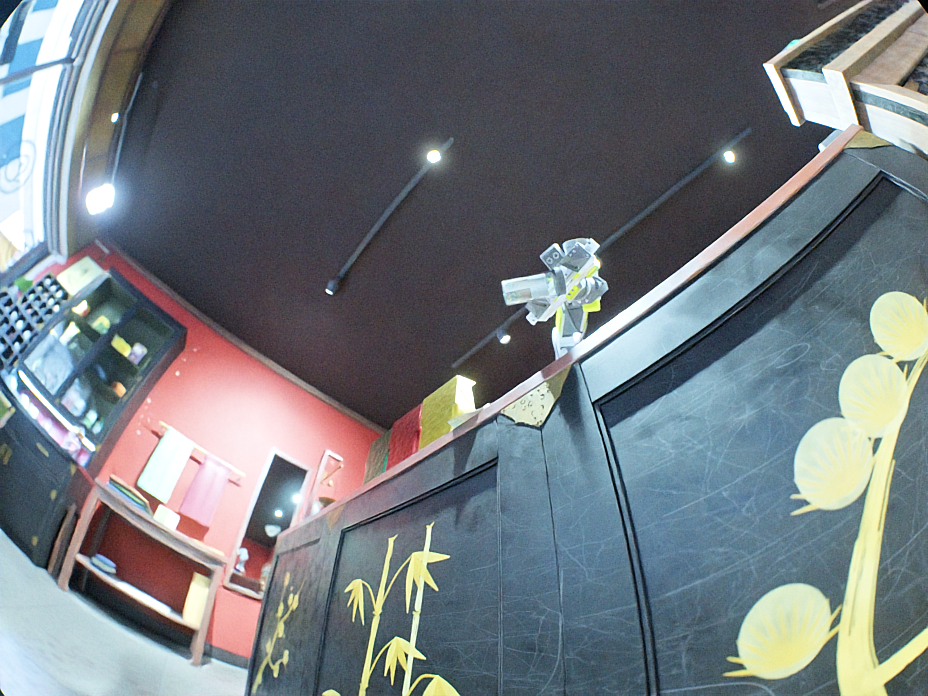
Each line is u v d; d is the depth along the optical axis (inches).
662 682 5.06
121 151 55.23
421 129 67.56
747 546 5.92
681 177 70.12
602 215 80.34
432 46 53.34
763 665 3.35
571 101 61.22
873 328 4.84
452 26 49.83
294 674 16.84
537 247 87.87
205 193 73.15
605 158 69.99
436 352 113.60
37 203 50.90
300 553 30.71
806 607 3.48
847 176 6.13
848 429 4.83
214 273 92.05
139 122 51.01
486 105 63.43
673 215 77.74
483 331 107.34
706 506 7.63
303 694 14.42
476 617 11.24
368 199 79.43
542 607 9.38
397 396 128.81
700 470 8.43
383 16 47.09
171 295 93.88
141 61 35.67
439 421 24.73
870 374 4.64
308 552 29.01
